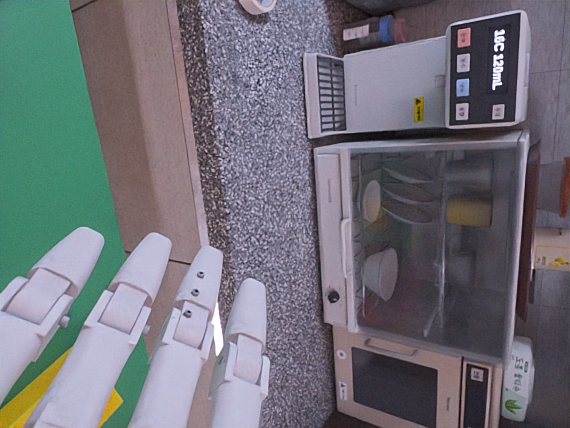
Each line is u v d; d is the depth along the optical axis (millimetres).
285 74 716
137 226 786
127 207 789
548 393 1041
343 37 885
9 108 417
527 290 695
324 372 951
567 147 876
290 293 786
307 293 848
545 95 875
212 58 555
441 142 662
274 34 679
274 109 694
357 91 846
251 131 643
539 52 860
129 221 798
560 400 1028
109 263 532
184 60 572
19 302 90
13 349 80
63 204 473
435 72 748
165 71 628
